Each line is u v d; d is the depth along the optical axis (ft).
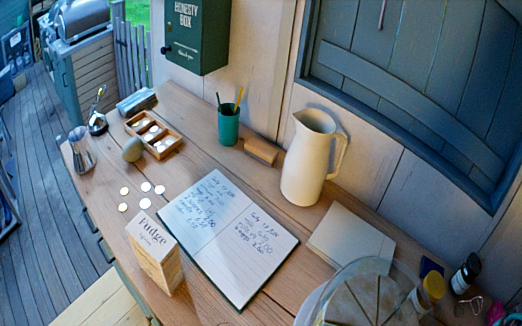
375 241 1.923
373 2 1.651
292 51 2.183
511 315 0.372
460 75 1.377
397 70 1.766
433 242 1.908
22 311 2.967
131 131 2.555
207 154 2.555
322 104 2.215
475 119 1.393
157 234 1.403
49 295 3.588
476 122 1.393
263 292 1.674
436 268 1.752
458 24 1.223
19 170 5.570
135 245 1.420
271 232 1.962
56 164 6.082
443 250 1.846
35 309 3.180
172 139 2.602
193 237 1.849
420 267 1.823
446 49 1.388
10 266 3.489
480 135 1.395
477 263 1.412
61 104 8.319
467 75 1.328
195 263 1.731
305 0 1.887
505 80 1.055
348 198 2.334
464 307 1.474
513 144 1.135
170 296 1.527
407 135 1.876
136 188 2.127
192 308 1.510
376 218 2.191
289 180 2.137
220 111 2.454
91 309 3.733
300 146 1.975
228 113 2.676
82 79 5.947
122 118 2.809
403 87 1.746
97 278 4.218
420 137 1.836
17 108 7.973
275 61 2.343
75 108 6.078
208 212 2.023
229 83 2.842
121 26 5.715
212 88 3.056
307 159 1.972
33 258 3.942
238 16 2.376
